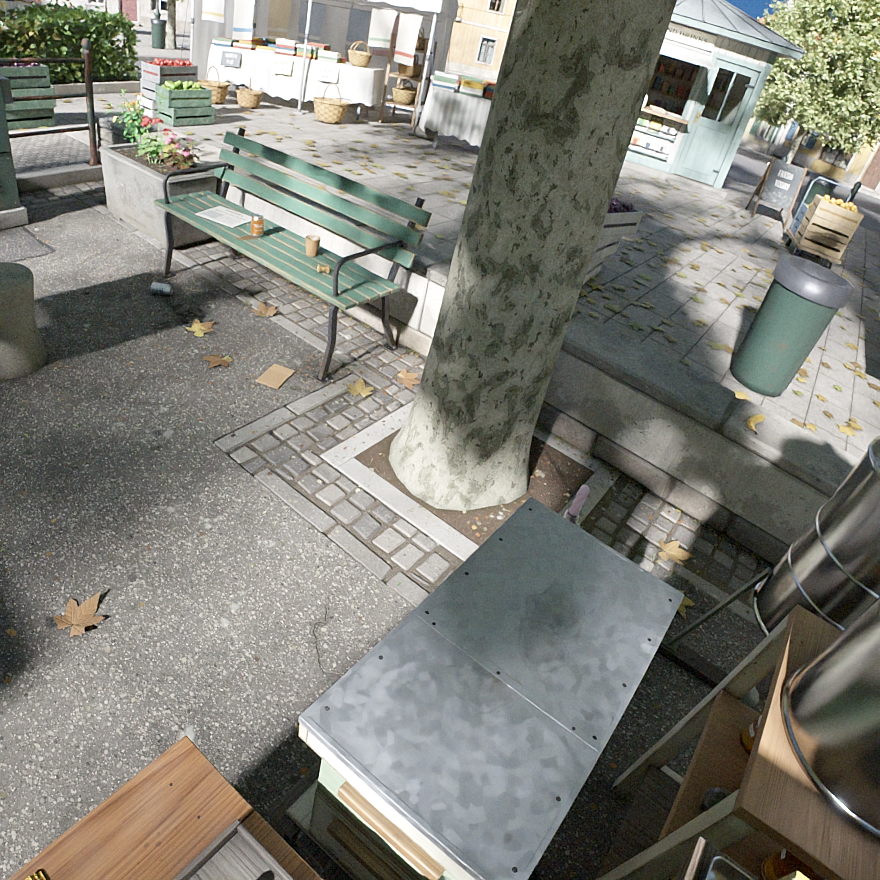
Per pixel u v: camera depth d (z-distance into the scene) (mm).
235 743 1497
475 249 1921
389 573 2076
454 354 2119
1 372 2431
